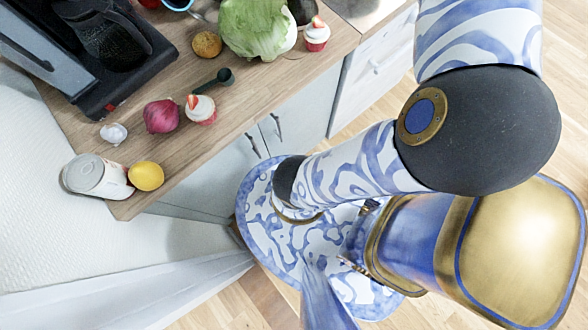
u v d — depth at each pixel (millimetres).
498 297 192
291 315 1255
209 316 1271
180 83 611
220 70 587
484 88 140
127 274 413
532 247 201
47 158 476
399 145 185
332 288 289
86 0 453
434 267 223
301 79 602
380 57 906
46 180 432
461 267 200
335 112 1068
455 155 147
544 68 1606
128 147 567
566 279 195
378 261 404
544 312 188
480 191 162
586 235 206
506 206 211
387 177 210
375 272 402
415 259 270
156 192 541
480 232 206
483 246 202
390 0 661
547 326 187
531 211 209
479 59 149
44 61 463
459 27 160
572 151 1447
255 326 1251
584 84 1565
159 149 563
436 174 163
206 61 626
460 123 142
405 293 392
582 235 204
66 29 542
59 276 328
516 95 134
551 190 213
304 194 363
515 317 188
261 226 639
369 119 1548
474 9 156
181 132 573
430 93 160
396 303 586
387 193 236
